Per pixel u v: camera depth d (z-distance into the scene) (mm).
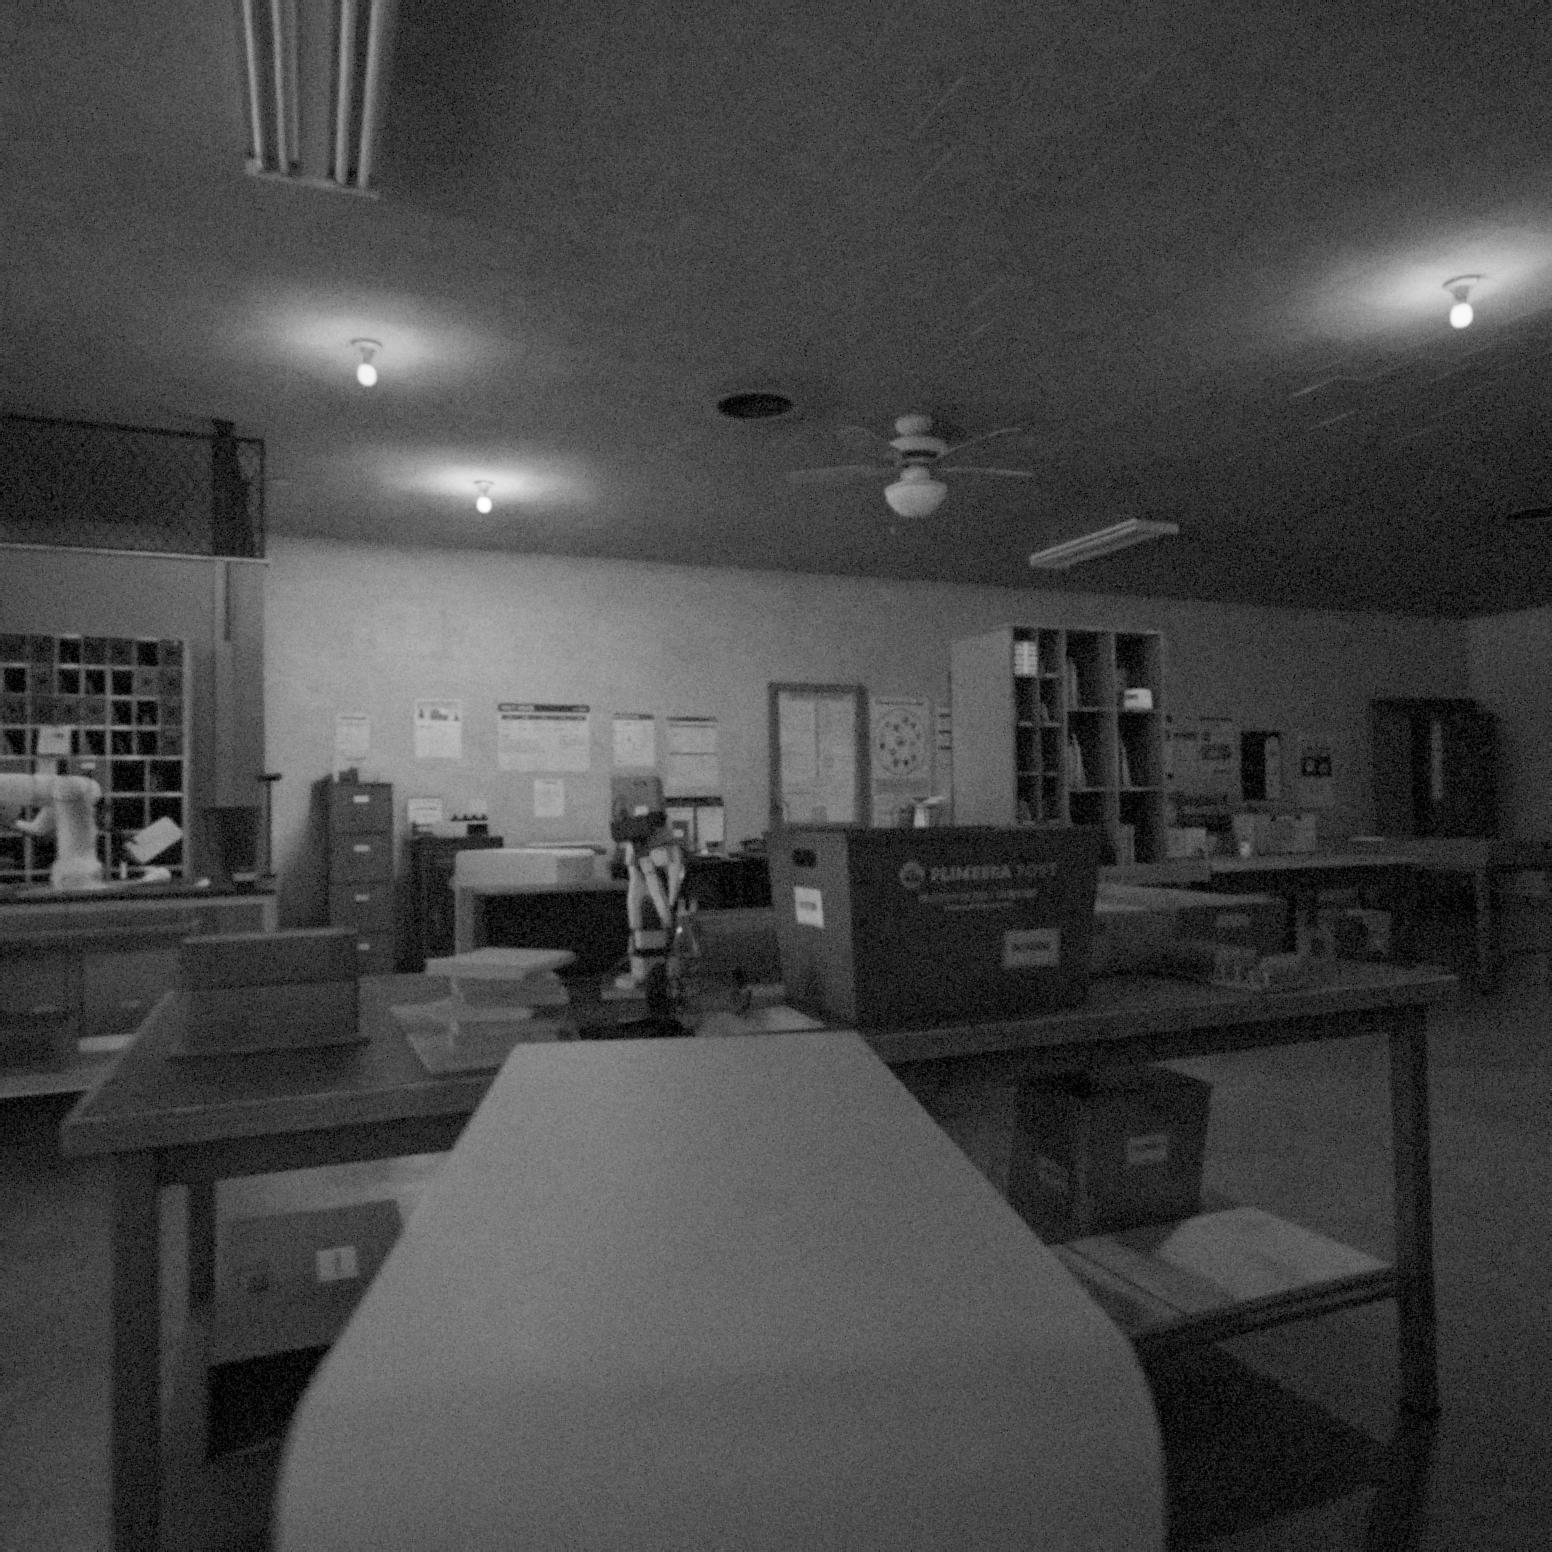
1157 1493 496
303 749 7804
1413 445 6176
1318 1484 1876
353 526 7571
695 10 2722
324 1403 490
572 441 5895
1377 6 2745
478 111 3103
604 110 3107
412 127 3170
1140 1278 2076
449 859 7529
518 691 8378
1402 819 11399
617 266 4001
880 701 9528
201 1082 1411
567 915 2262
